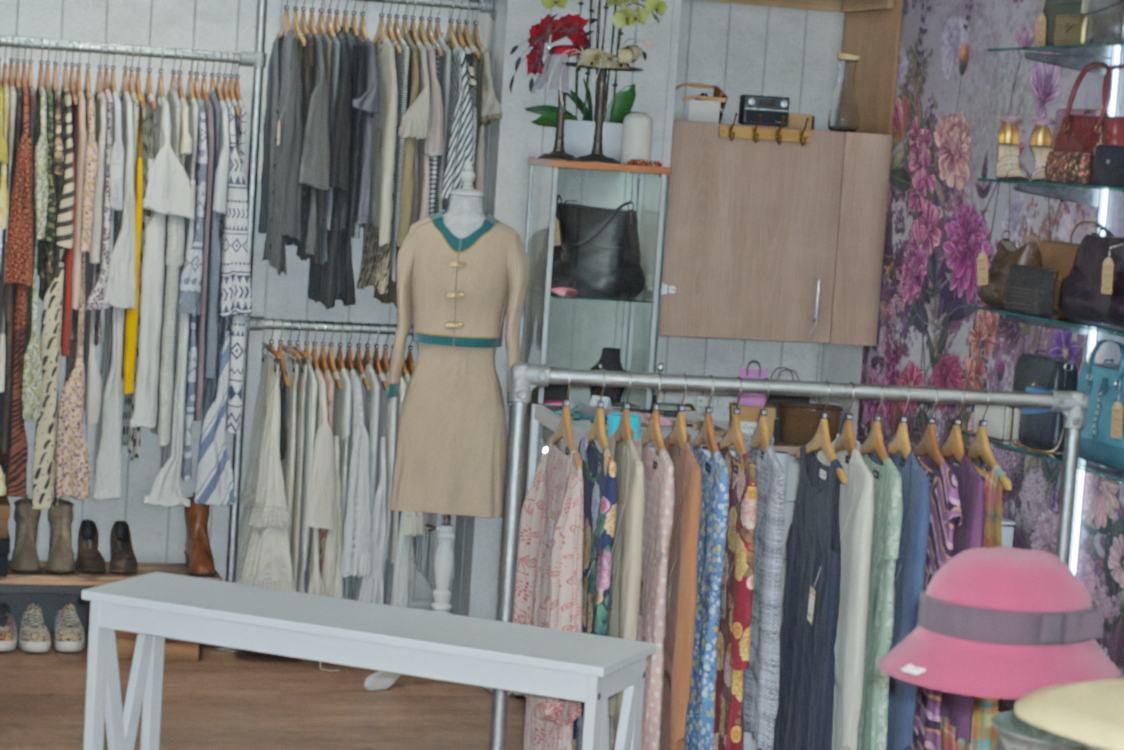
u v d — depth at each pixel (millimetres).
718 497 5265
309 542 7984
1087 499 6923
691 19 8611
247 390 8334
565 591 5154
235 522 8037
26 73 8037
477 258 7560
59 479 7650
